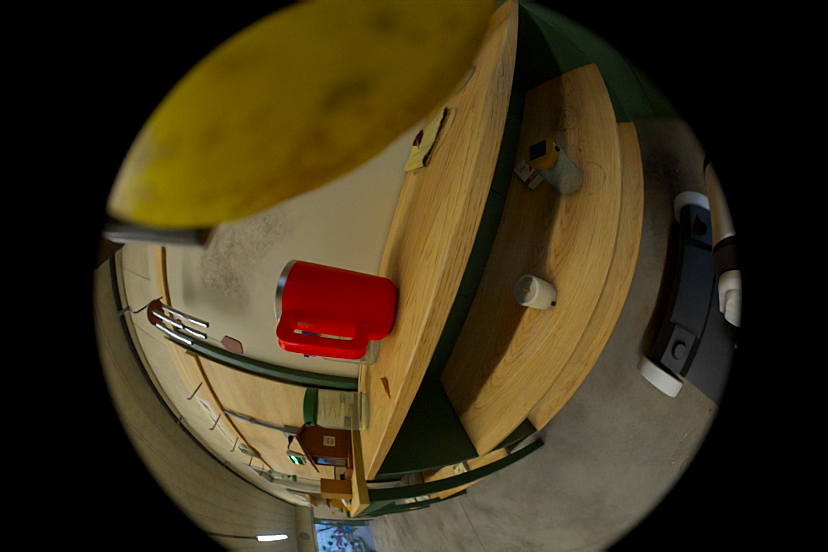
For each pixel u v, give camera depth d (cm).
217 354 41.1
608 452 23.8
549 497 31.8
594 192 24.1
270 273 43.0
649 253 28.9
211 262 34.4
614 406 32.1
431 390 68.6
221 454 70.9
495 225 59.1
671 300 15.7
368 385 37.3
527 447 52.0
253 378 52.1
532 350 37.9
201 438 56.5
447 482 37.2
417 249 20.5
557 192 34.4
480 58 10.0
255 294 43.3
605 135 15.7
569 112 22.6
